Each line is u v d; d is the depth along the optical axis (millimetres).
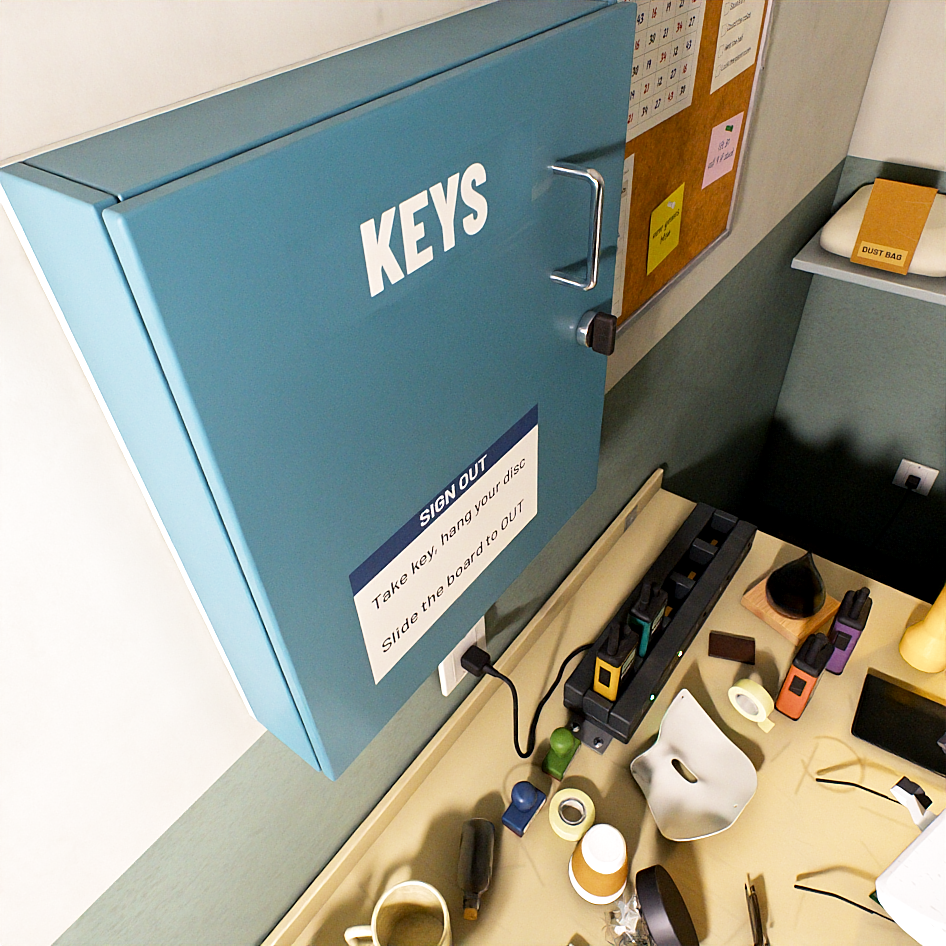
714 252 1127
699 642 1089
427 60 407
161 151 318
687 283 1084
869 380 1816
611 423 1053
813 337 1843
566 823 898
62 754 480
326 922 843
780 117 1133
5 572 400
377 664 554
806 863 861
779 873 854
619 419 1073
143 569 475
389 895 779
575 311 595
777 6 957
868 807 903
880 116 1493
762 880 850
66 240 307
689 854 875
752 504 2256
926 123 1452
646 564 1204
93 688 479
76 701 472
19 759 454
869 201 1328
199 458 357
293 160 322
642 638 989
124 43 346
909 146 1491
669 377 1183
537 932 824
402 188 382
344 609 490
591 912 835
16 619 416
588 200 543
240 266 321
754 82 954
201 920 688
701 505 1216
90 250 298
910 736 955
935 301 1333
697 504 1219
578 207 535
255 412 360
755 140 1083
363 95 364
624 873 804
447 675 890
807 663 921
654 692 990
